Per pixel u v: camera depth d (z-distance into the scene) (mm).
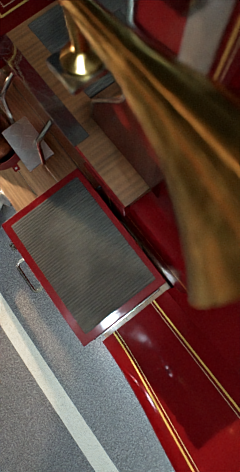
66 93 618
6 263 1534
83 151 591
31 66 630
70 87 240
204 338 844
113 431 1357
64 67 239
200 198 130
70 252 699
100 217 711
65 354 1433
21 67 631
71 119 600
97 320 667
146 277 678
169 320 921
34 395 1405
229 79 260
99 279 684
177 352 840
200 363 791
